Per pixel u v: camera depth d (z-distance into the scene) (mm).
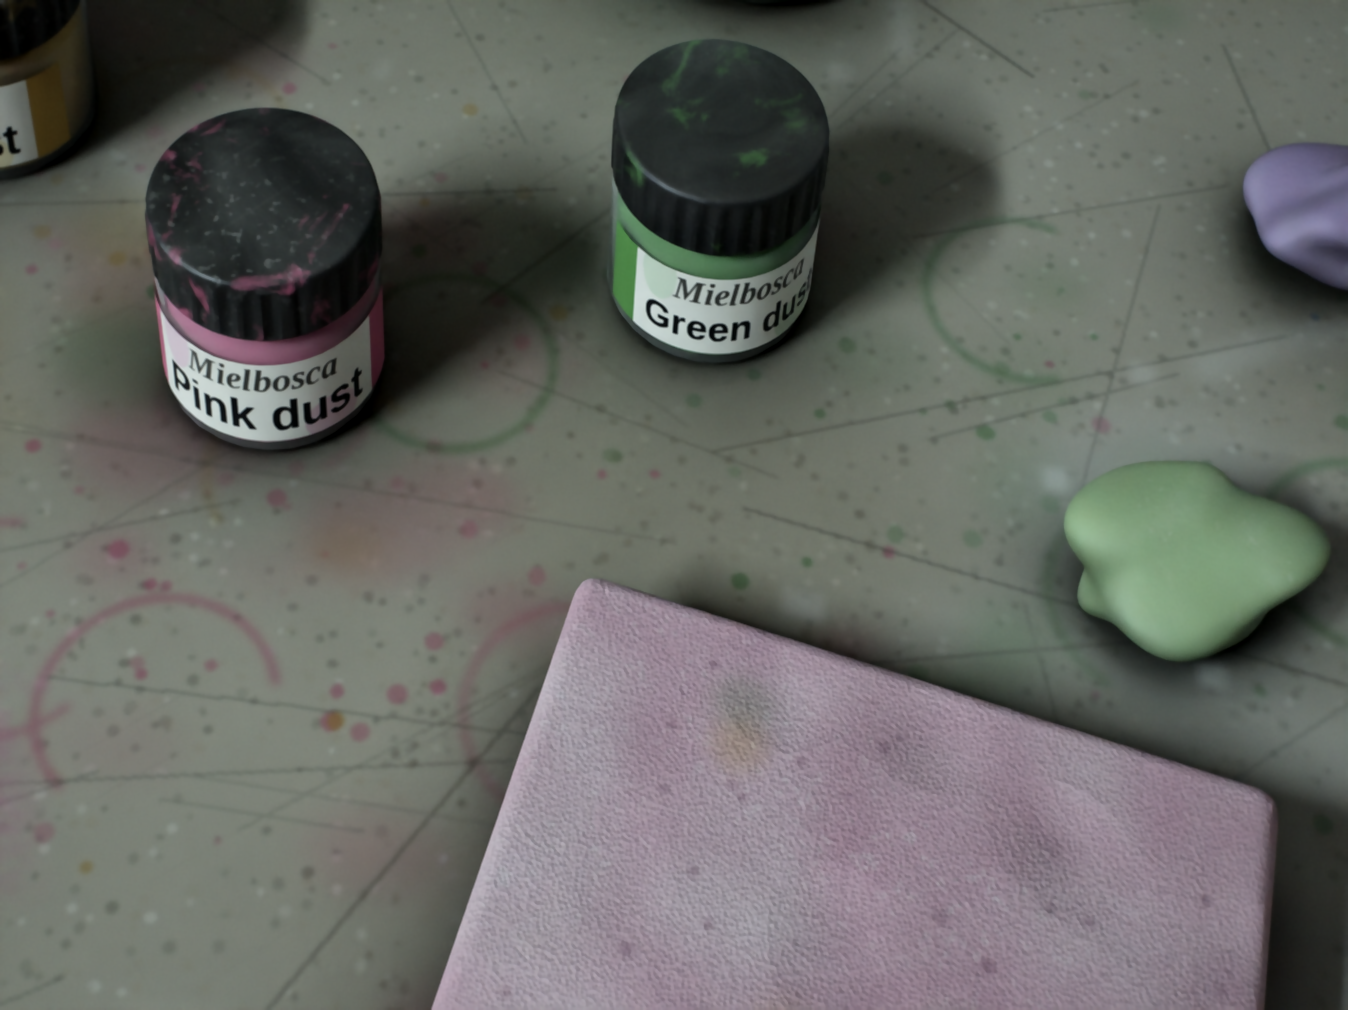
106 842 347
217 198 382
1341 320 438
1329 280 437
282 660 370
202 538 384
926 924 327
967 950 325
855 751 345
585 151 452
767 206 395
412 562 385
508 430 405
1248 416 421
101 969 334
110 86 453
